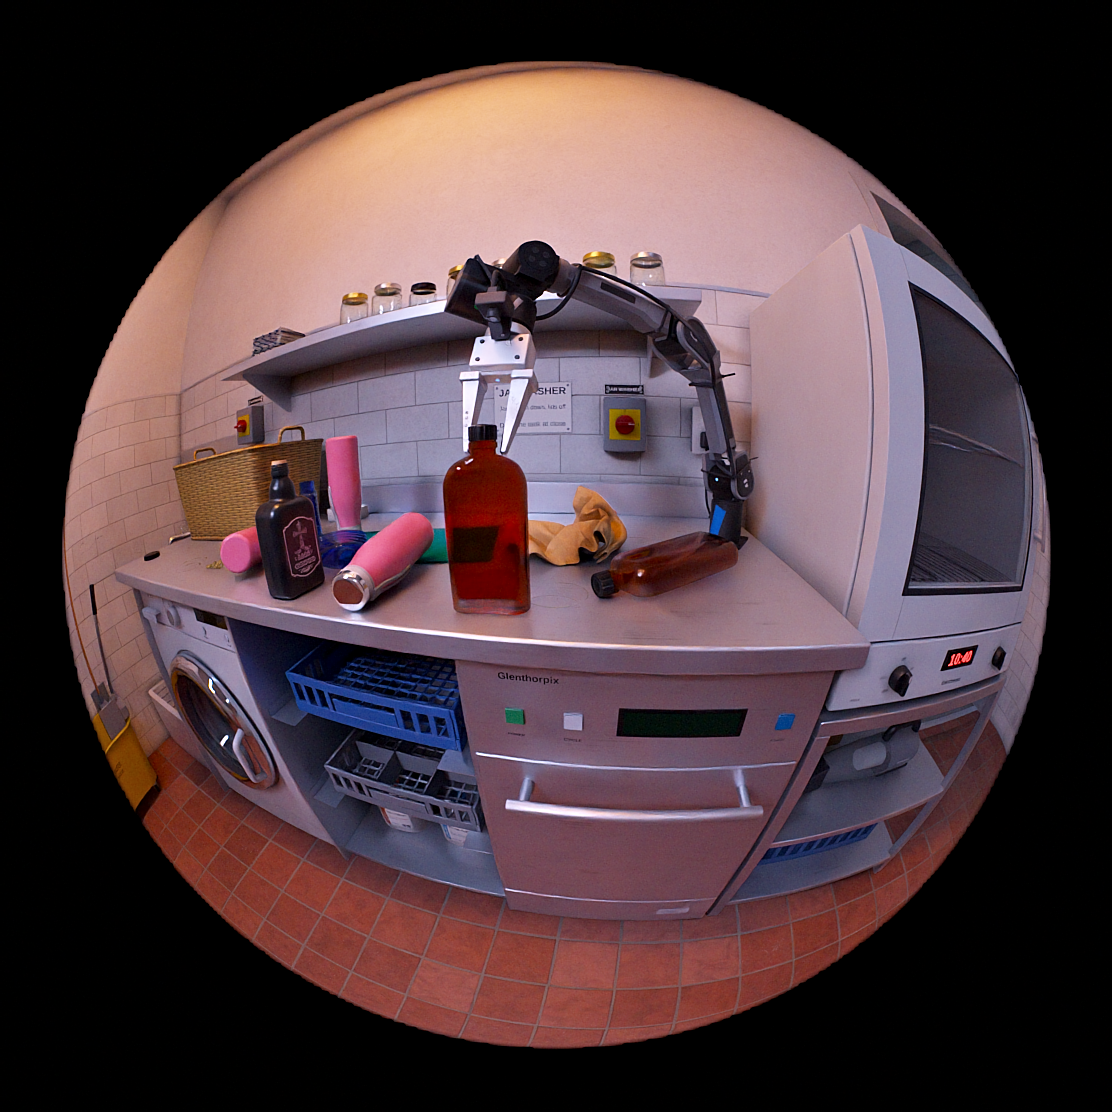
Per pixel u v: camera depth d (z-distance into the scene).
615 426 0.873
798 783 0.488
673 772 0.480
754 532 0.858
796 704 0.421
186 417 1.138
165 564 0.633
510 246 0.834
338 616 0.440
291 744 0.708
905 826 0.693
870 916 0.409
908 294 0.269
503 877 0.643
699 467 0.942
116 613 0.832
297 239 0.865
